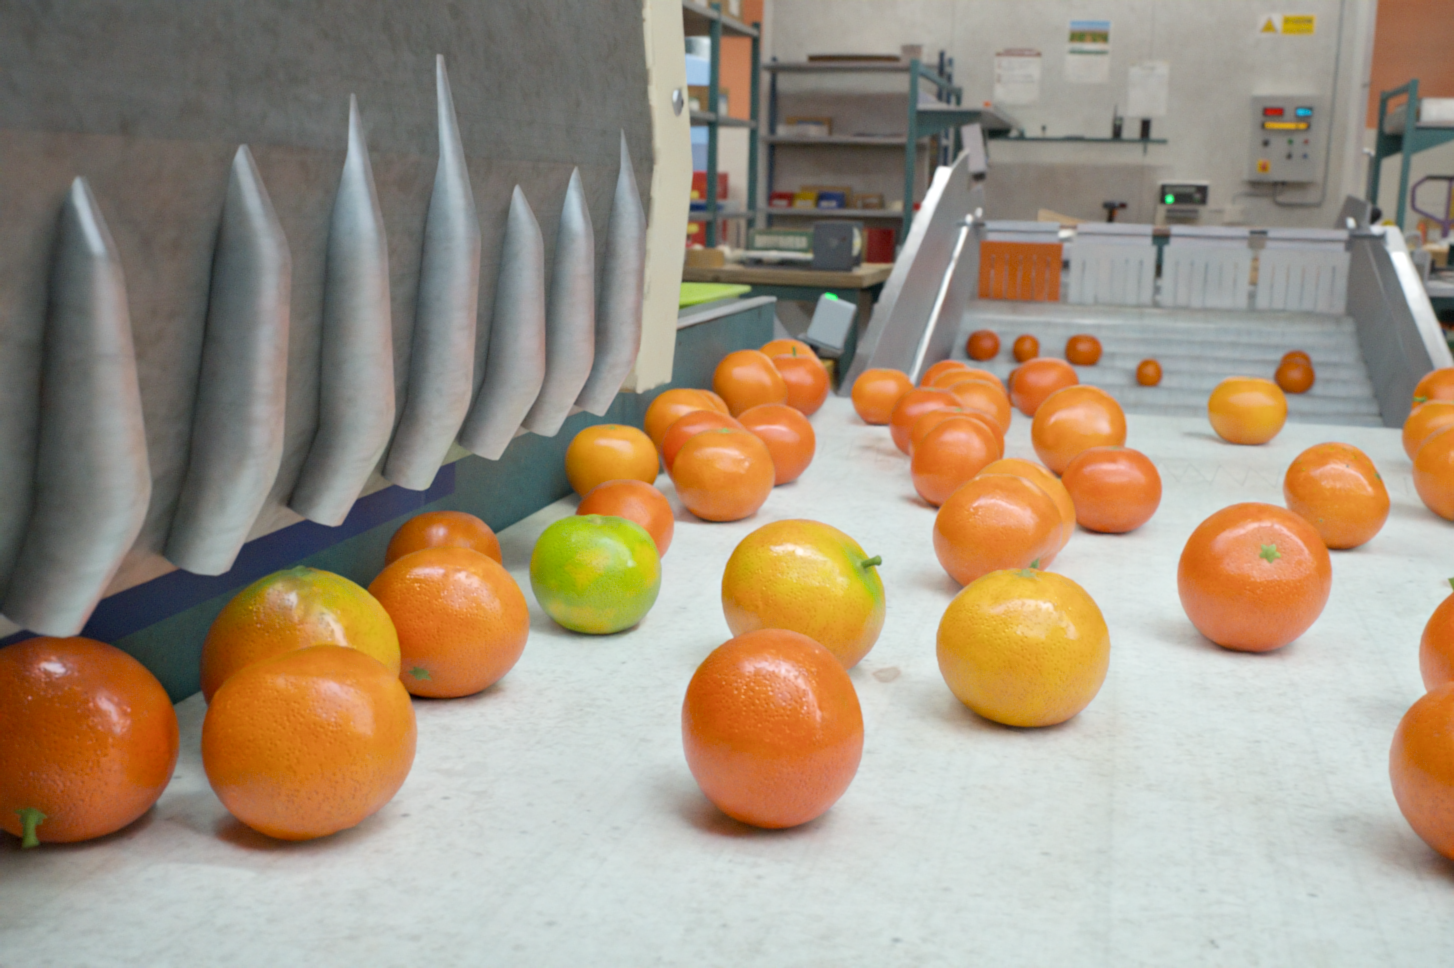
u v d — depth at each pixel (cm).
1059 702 53.1
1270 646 63.5
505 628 54.9
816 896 41.3
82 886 40.9
